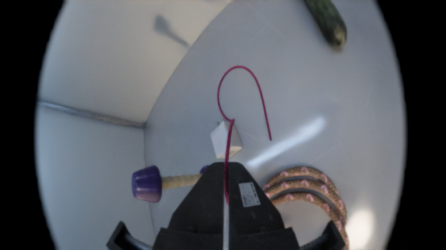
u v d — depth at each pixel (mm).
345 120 105
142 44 277
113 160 408
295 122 160
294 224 142
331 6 73
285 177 155
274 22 186
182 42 336
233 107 235
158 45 308
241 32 236
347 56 95
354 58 84
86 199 227
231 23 258
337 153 113
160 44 309
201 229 58
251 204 72
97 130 359
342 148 107
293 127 162
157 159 441
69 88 157
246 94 219
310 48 143
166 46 324
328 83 125
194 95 317
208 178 97
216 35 288
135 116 524
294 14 157
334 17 74
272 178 168
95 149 332
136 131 564
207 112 279
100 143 363
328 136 125
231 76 244
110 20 155
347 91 102
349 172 95
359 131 86
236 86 234
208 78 288
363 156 78
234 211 68
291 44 166
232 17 258
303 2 141
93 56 185
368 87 68
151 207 477
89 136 312
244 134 215
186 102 338
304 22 146
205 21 302
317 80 138
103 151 370
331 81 121
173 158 358
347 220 82
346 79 102
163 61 365
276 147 177
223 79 257
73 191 171
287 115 169
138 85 392
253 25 217
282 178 157
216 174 102
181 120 345
